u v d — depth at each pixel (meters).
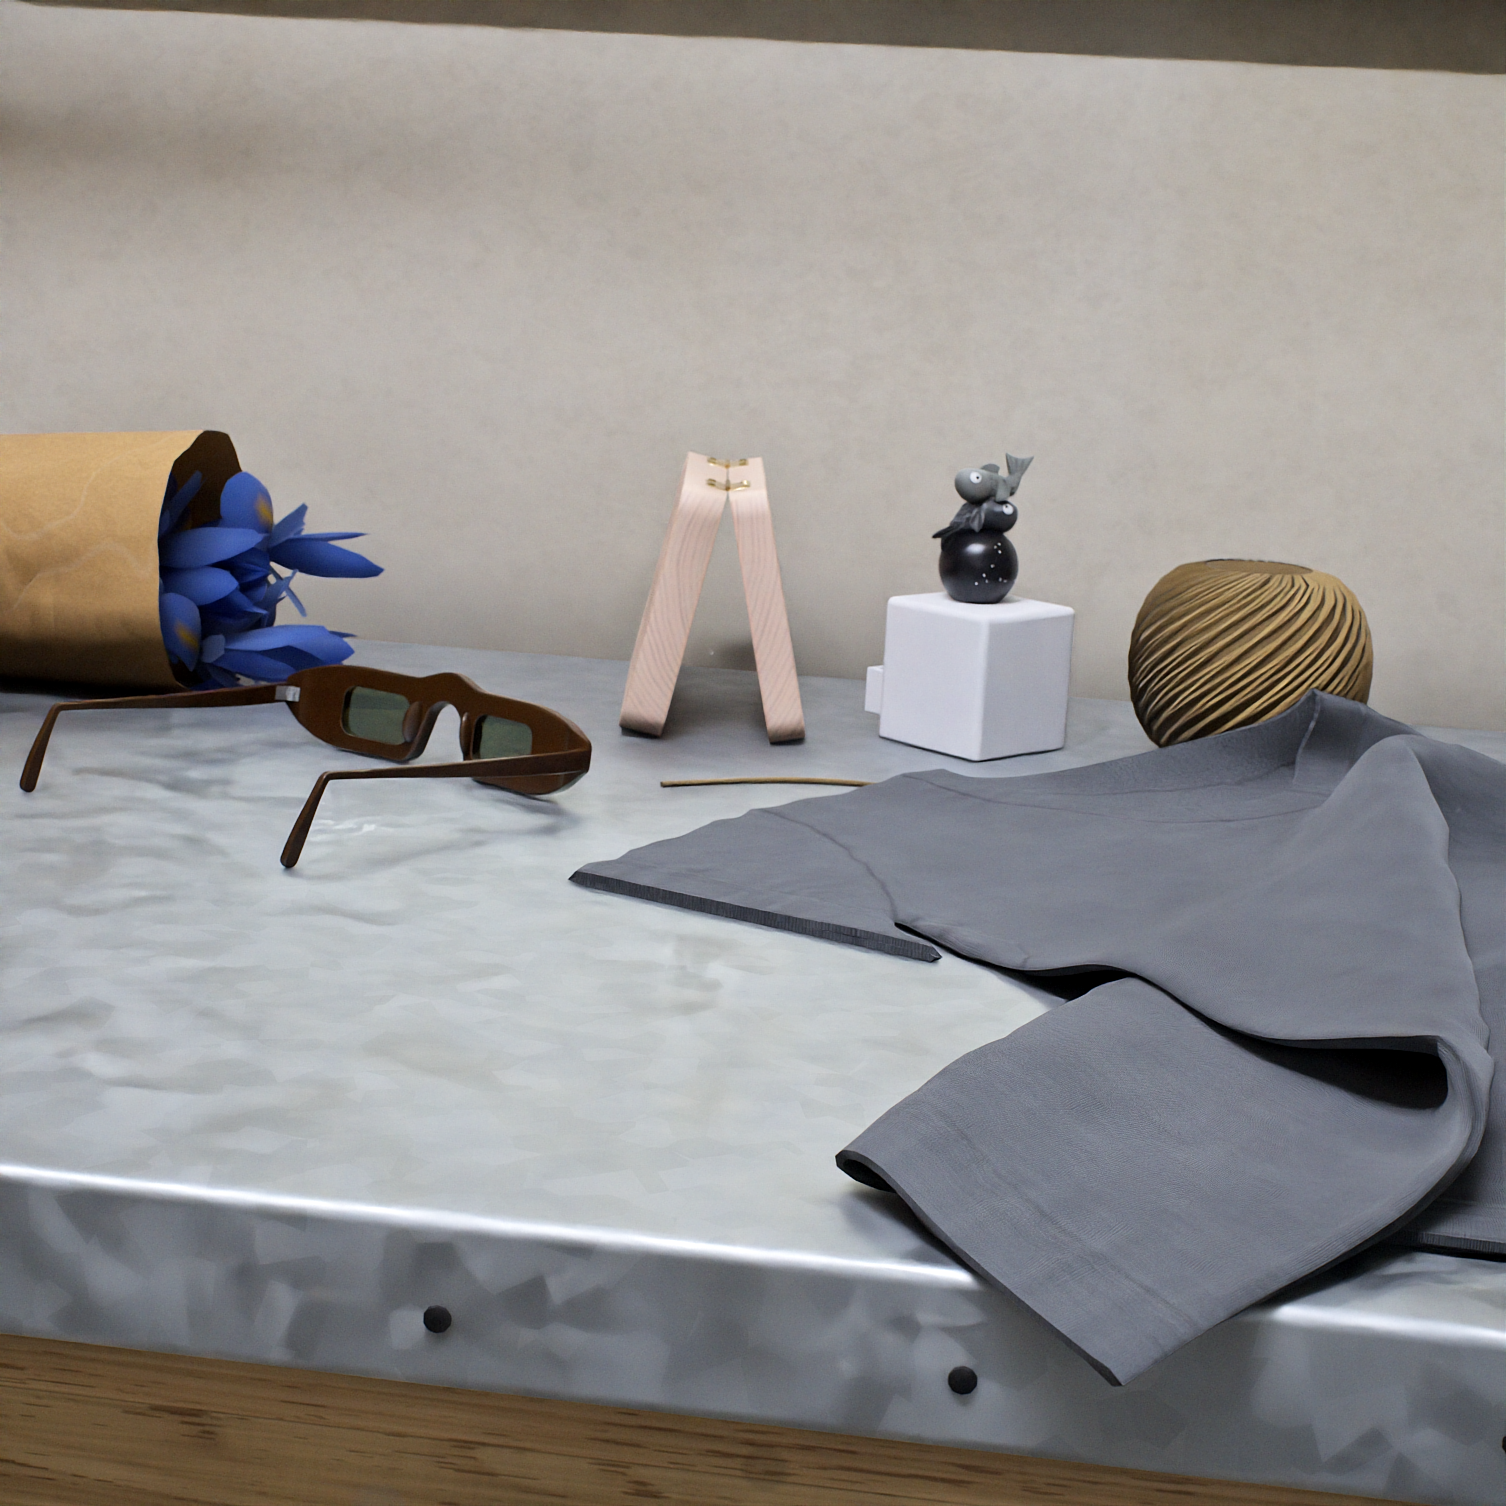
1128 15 1.061
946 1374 0.506
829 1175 0.548
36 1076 0.580
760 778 0.905
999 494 0.970
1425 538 1.086
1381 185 1.060
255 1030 0.619
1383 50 1.049
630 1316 0.514
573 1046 0.620
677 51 1.091
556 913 0.732
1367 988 0.629
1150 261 1.080
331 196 1.125
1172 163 1.070
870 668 1.002
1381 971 0.640
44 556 0.955
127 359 1.153
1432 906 0.691
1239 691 0.938
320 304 1.135
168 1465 0.570
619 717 1.004
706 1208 0.526
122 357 1.154
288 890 0.740
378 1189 0.527
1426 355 1.071
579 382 1.125
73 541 0.951
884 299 1.099
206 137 1.128
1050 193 1.080
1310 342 1.077
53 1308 0.533
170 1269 0.527
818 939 0.721
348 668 0.916
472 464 1.140
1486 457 1.076
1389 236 1.064
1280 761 0.941
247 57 1.118
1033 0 1.066
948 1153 0.526
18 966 0.657
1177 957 0.651
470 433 1.137
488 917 0.724
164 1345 0.531
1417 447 1.079
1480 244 1.059
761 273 1.104
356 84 1.114
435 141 1.114
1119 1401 0.502
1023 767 0.955
